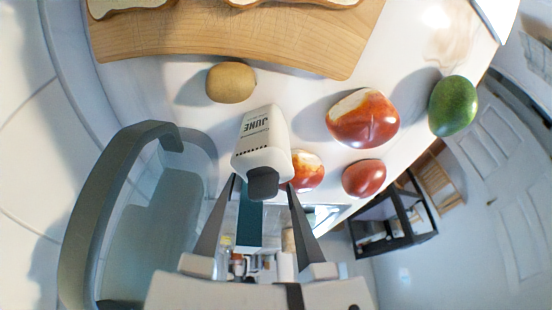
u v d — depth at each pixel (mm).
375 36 106
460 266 883
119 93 127
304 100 172
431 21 73
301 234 106
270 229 611
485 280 487
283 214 472
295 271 2328
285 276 967
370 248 1058
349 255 2618
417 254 1602
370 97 137
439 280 1097
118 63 97
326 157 256
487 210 664
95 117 111
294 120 195
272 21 90
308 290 55
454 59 96
